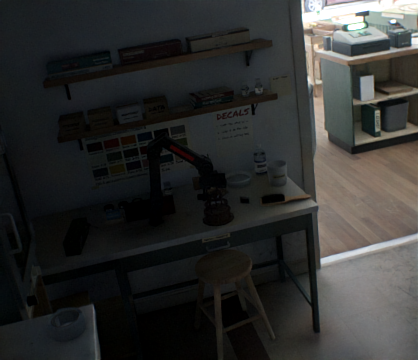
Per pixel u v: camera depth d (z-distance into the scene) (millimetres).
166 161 2809
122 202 2717
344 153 4992
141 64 2436
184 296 3115
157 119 2544
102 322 2768
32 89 2531
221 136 2830
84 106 2615
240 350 2681
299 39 2721
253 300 2747
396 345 2543
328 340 2652
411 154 4733
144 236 2370
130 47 2508
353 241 3501
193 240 2326
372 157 4800
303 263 3222
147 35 2564
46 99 2562
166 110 2564
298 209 2397
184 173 2858
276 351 2635
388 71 5317
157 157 2333
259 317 2669
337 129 5093
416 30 7438
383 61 5266
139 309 3077
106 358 2497
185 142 2795
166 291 3028
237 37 2529
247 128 2847
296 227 2439
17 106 2543
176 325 2947
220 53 2500
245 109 2807
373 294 2943
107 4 2473
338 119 5020
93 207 2757
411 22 7470
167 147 2316
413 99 5019
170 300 3103
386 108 4900
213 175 2387
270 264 3121
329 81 5030
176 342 2811
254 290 2629
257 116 2837
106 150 2715
